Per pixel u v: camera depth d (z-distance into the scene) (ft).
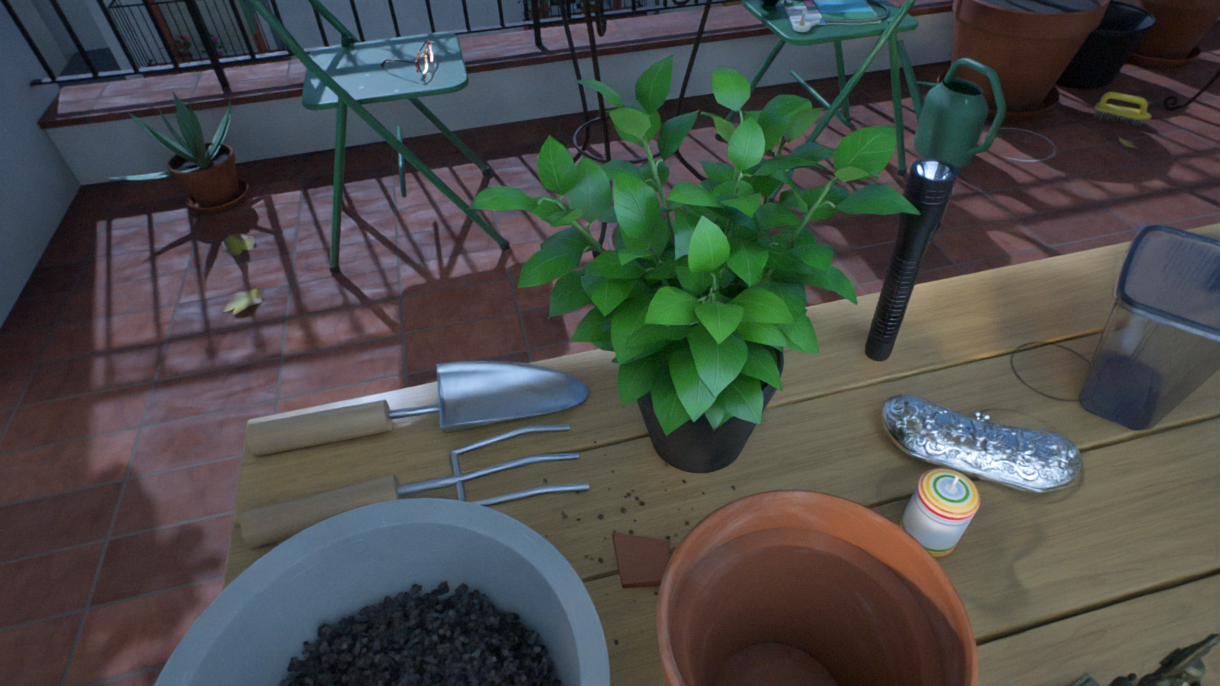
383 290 5.948
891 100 8.261
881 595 1.267
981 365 2.090
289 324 5.667
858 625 1.335
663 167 1.619
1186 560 1.627
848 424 1.943
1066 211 6.539
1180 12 8.232
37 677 3.699
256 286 6.033
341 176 5.572
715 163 1.563
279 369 5.301
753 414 1.472
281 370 5.293
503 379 2.060
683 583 1.251
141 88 7.311
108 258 6.383
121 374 5.303
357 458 1.900
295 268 6.202
